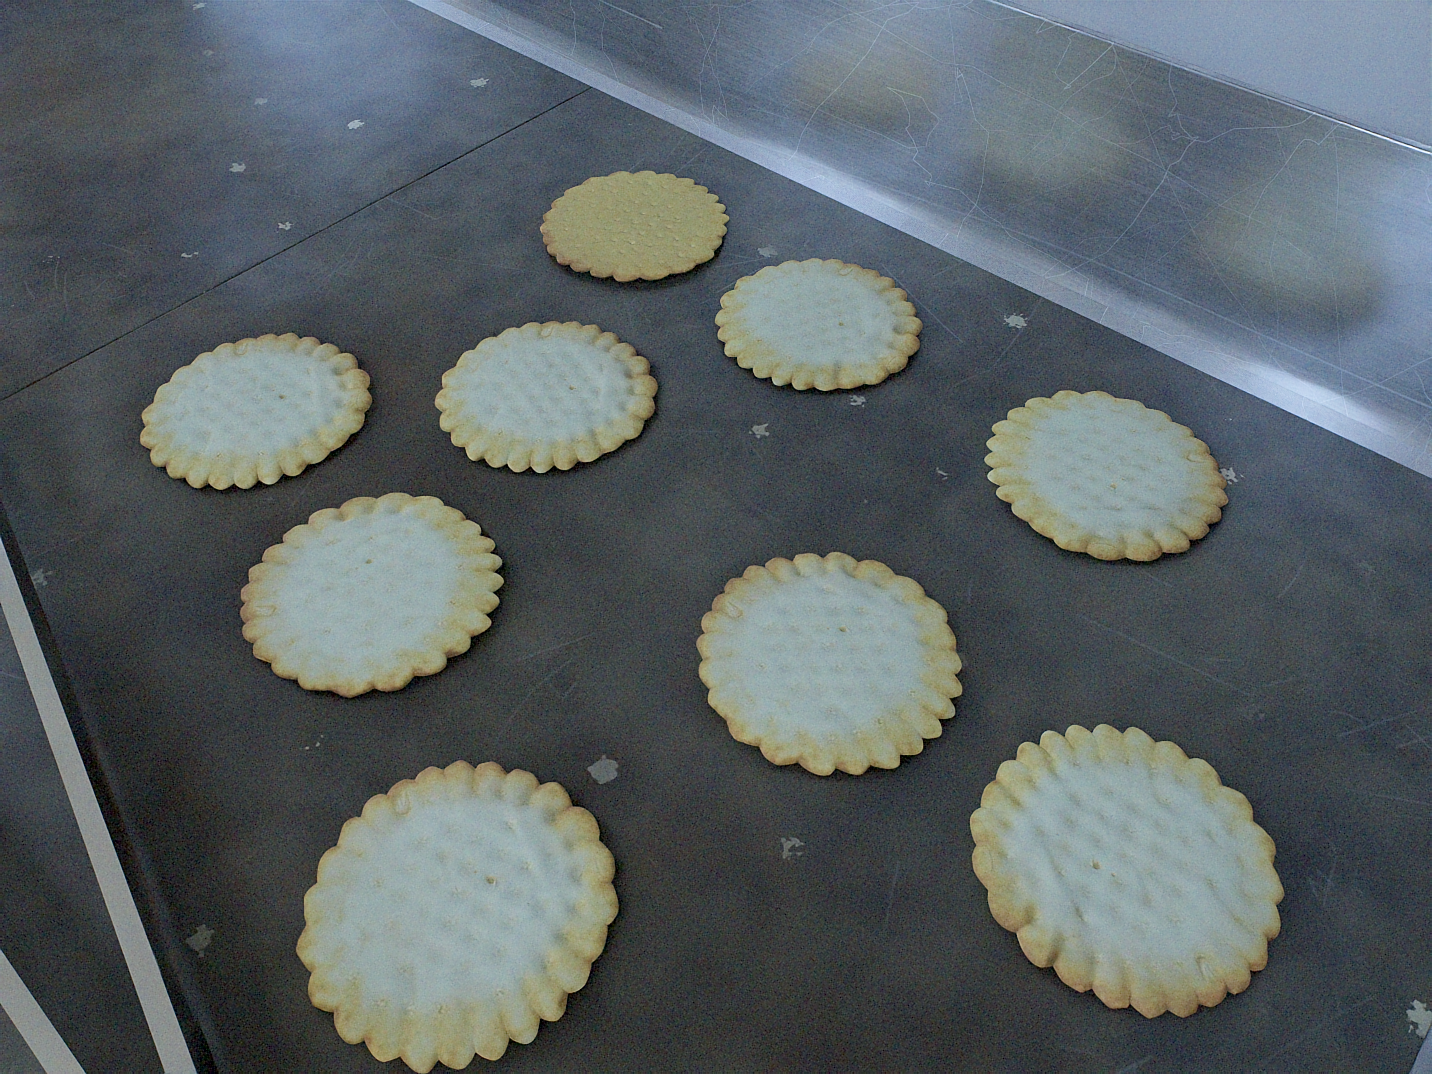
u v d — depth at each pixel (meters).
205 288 0.373
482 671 0.275
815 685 0.268
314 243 0.389
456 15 0.501
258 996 0.225
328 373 0.339
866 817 0.251
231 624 0.284
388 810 0.247
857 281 0.370
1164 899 0.234
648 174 0.411
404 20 0.497
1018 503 0.308
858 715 0.263
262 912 0.236
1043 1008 0.224
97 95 0.454
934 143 0.377
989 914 0.236
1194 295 0.346
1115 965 0.226
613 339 0.351
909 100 0.374
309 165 0.421
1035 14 0.328
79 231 0.393
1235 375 0.347
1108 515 0.303
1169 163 0.327
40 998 0.206
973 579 0.294
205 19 0.497
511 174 0.417
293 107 0.448
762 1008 0.224
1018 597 0.291
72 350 0.352
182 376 0.339
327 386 0.337
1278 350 0.338
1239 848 0.242
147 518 0.307
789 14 0.386
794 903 0.238
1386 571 0.297
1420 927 0.235
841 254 0.386
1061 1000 0.225
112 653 0.278
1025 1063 0.217
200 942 0.232
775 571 0.292
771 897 0.239
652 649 0.280
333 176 0.416
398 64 0.471
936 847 0.246
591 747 0.262
